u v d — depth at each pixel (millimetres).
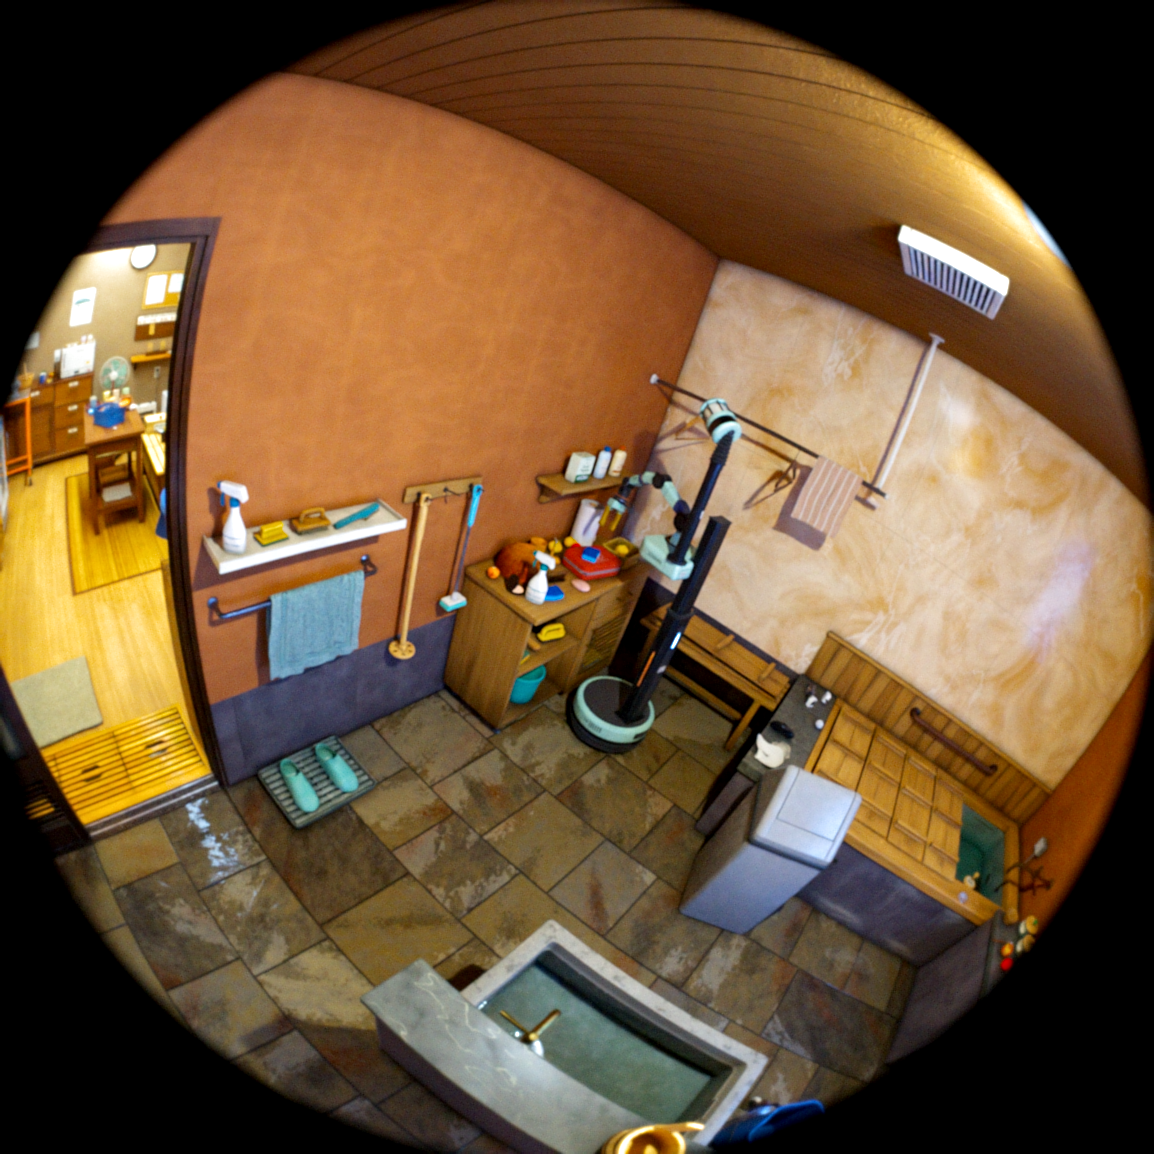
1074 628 1823
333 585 1707
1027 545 1966
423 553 2146
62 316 2653
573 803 2395
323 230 1080
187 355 987
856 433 2458
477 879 1902
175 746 1834
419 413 1745
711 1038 950
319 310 1233
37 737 1381
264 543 1375
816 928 1975
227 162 730
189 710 1841
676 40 463
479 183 1332
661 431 3152
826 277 1917
